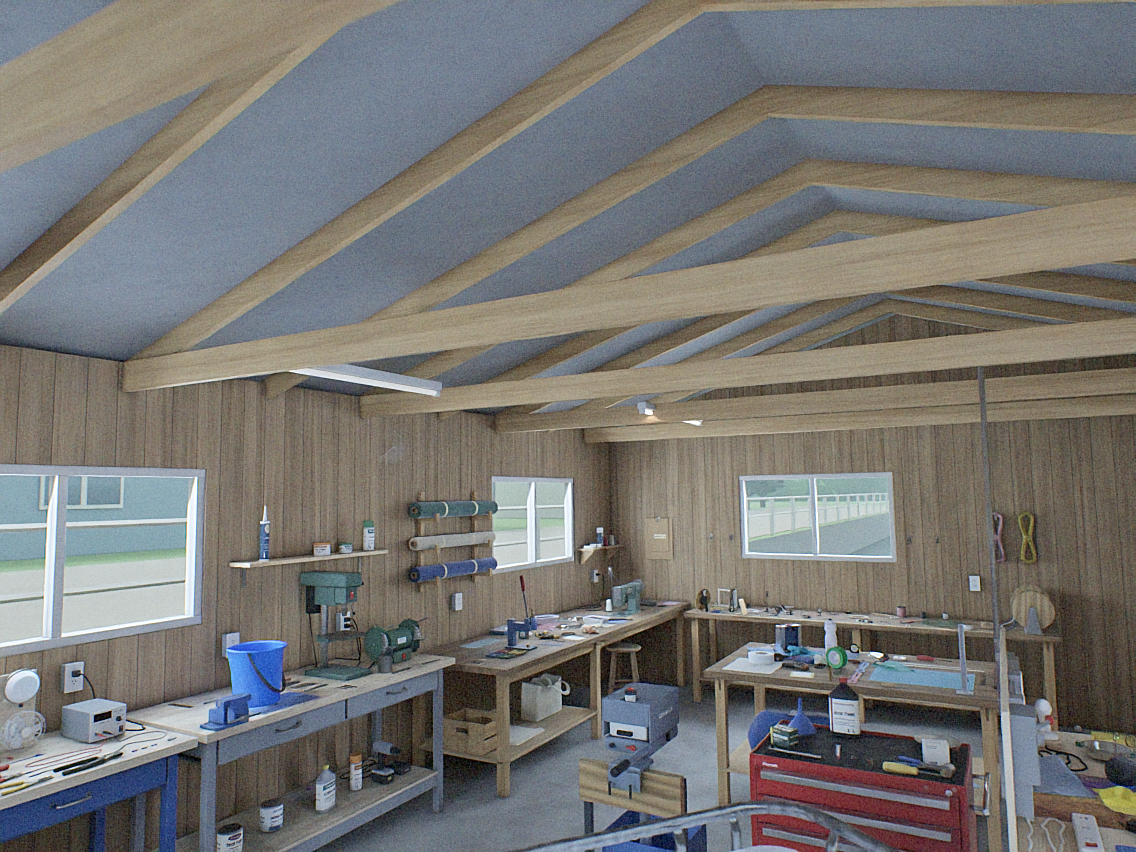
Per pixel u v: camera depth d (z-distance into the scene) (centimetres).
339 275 351.5
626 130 306.6
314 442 465.8
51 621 333.6
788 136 346.4
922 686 423.4
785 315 605.2
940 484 661.1
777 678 446.8
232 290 335.5
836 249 205.4
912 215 415.9
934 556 659.6
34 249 268.8
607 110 290.7
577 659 734.4
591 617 651.7
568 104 280.7
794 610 701.6
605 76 271.7
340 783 440.7
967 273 189.5
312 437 464.6
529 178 319.7
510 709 597.8
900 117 277.4
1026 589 602.3
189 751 335.7
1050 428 624.2
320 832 379.1
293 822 388.4
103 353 358.6
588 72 252.6
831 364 355.0
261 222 296.4
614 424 581.7
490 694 608.7
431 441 562.4
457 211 328.2
